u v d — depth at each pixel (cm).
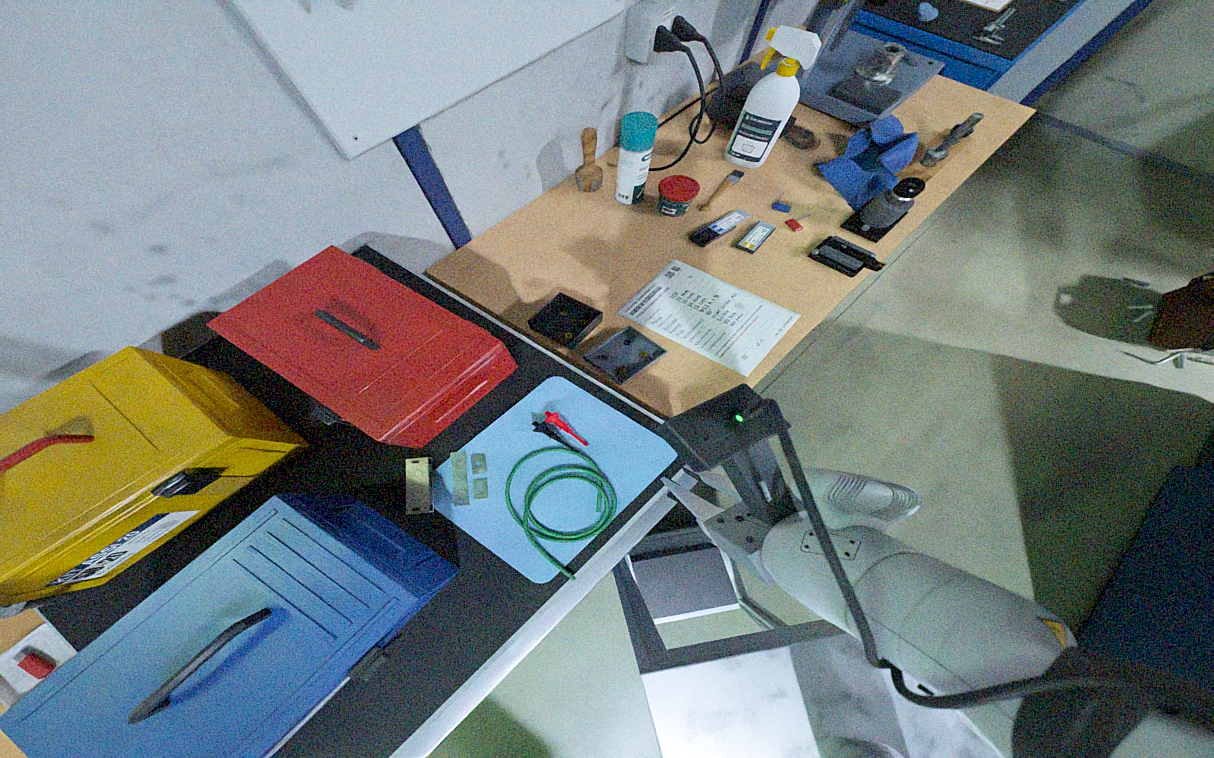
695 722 42.1
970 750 41.4
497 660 50.5
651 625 56.7
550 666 131.8
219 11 36.8
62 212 39.6
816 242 86.0
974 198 207.0
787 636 47.1
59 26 31.7
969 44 102.8
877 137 86.9
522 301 80.1
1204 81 185.9
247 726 33.5
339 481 52.7
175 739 33.2
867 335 177.4
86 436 41.0
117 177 40.5
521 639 51.4
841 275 82.9
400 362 46.8
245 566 37.9
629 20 69.8
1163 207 205.7
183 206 46.1
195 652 35.4
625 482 52.6
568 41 63.2
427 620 47.0
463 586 48.3
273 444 48.3
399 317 49.0
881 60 93.6
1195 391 168.9
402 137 57.8
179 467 40.7
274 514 39.5
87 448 41.2
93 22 32.6
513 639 46.7
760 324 78.5
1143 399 167.4
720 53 97.8
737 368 75.0
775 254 84.7
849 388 168.2
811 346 175.3
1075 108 216.1
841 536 23.2
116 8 32.9
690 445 24.1
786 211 88.4
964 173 93.6
